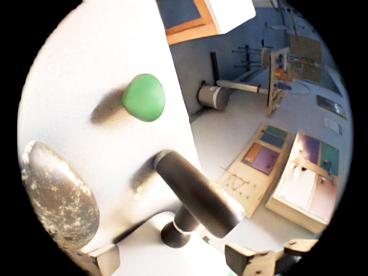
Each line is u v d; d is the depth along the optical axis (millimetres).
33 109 63
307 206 391
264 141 948
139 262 151
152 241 184
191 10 937
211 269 132
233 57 1661
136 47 117
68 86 86
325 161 479
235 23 274
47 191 59
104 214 159
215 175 865
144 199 209
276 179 704
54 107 82
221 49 1434
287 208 459
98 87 108
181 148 227
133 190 185
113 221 175
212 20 244
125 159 159
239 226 567
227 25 258
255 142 969
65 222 72
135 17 98
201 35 306
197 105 1510
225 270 129
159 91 110
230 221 103
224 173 858
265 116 1214
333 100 1099
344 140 617
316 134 835
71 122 99
